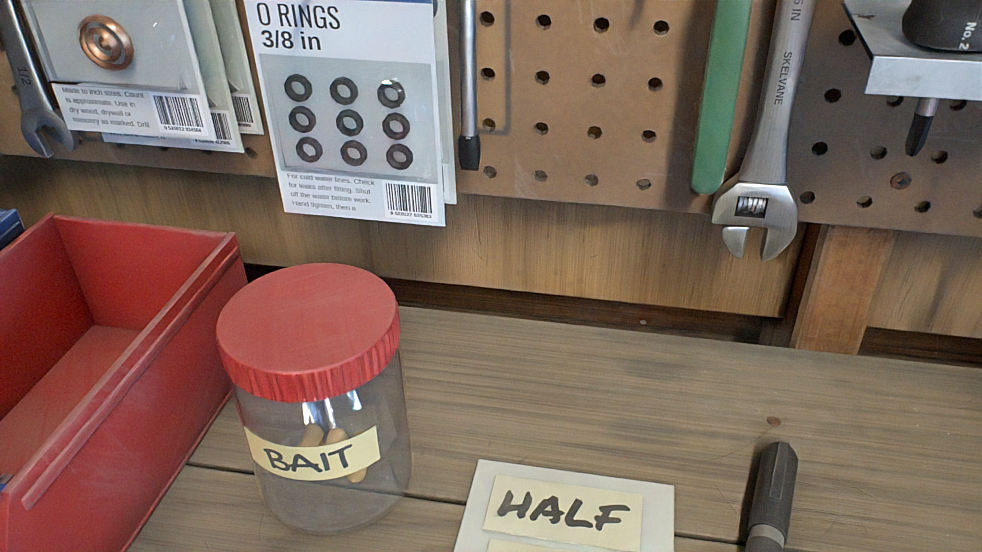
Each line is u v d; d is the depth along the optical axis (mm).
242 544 339
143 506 344
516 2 348
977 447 380
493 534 338
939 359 564
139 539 341
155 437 347
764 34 337
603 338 447
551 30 352
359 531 344
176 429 363
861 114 349
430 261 515
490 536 337
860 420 394
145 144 394
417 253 513
